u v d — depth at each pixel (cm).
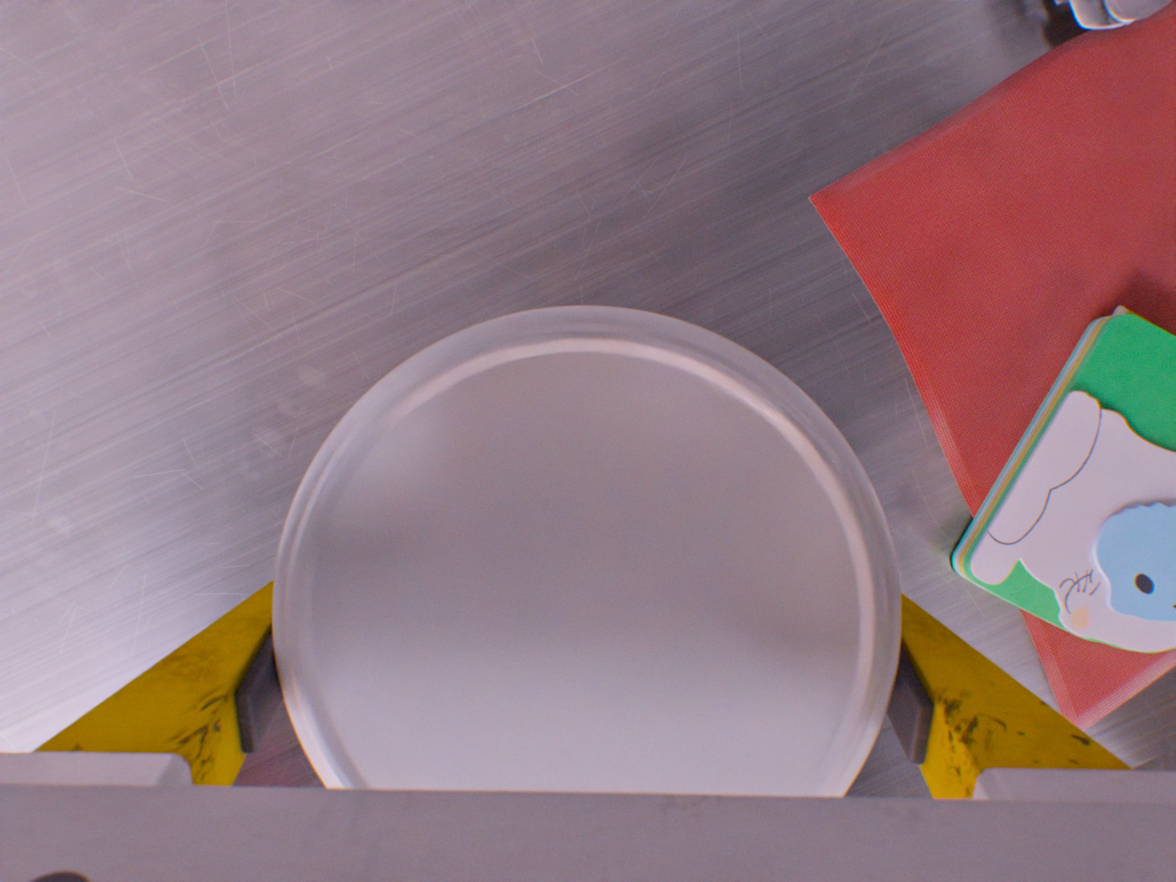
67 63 45.6
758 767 12.6
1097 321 46.2
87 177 45.8
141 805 8.1
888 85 46.2
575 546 12.3
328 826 7.9
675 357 12.0
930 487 47.1
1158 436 45.1
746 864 7.6
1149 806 8.3
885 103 46.3
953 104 46.3
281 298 46.2
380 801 8.2
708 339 12.1
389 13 45.7
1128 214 46.6
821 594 12.3
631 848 7.7
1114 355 44.9
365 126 45.9
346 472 12.3
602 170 46.2
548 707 12.5
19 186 45.8
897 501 47.1
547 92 46.0
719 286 46.5
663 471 12.2
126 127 45.8
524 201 46.2
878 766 47.7
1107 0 44.4
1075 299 46.7
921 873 7.6
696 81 46.1
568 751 12.6
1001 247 46.5
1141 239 46.6
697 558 12.3
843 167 46.4
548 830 7.9
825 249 46.5
